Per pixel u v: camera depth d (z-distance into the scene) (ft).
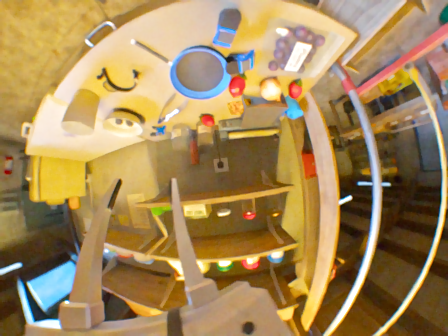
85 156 1.529
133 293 1.032
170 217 1.998
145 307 0.826
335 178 0.943
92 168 2.077
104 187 2.030
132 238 1.642
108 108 0.747
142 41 0.332
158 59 0.519
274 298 1.165
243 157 2.122
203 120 1.466
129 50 0.345
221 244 1.621
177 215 0.219
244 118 1.428
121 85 0.585
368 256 0.428
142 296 1.047
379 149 6.063
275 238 1.541
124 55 0.359
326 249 0.973
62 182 1.080
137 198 2.010
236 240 1.699
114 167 2.088
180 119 1.508
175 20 0.282
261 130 1.813
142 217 1.976
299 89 0.917
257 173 2.095
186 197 1.628
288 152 2.138
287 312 0.887
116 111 0.799
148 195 2.036
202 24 0.351
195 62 0.640
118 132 1.083
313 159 1.649
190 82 0.849
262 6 0.246
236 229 1.988
